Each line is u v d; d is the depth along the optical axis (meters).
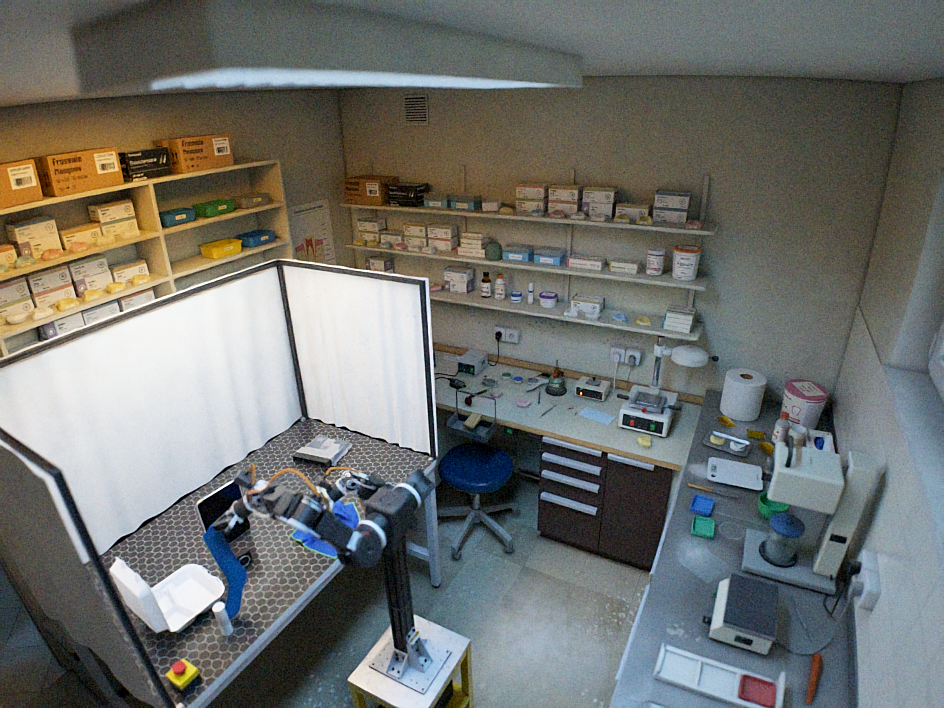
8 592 2.713
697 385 2.924
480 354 3.393
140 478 2.107
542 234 3.026
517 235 3.100
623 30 0.976
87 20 0.592
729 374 2.626
